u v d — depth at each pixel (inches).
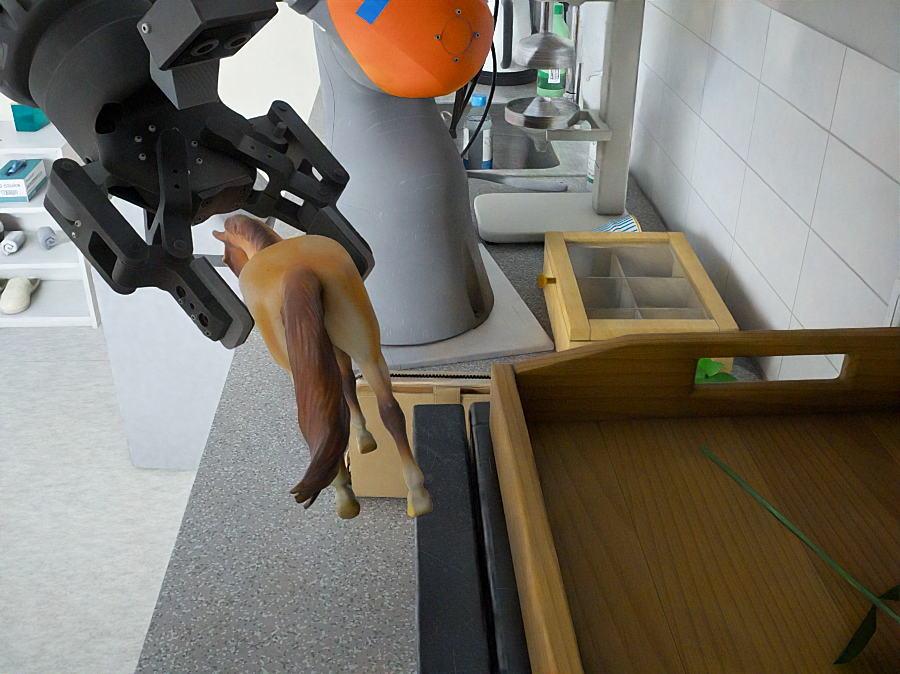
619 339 18.01
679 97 54.20
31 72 16.44
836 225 34.44
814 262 36.41
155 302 82.76
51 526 85.34
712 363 32.60
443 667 13.68
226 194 16.85
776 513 14.84
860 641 13.30
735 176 45.14
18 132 112.15
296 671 27.03
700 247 50.87
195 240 79.37
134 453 91.58
